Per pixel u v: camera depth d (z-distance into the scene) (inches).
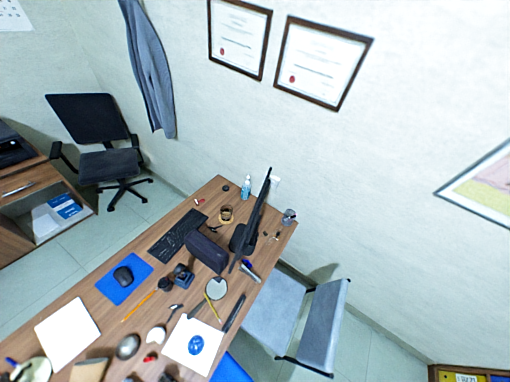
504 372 42.13
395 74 22.99
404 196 31.35
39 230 61.73
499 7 16.72
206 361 29.20
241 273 38.92
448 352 49.89
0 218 54.49
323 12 23.14
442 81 21.24
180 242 40.34
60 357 26.70
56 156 54.91
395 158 28.62
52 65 53.86
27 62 49.87
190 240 34.50
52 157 54.50
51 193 68.69
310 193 42.36
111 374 26.67
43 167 50.66
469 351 45.31
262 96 34.38
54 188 68.69
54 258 60.28
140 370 27.41
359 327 62.17
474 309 37.31
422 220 32.15
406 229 34.82
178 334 30.75
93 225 69.45
